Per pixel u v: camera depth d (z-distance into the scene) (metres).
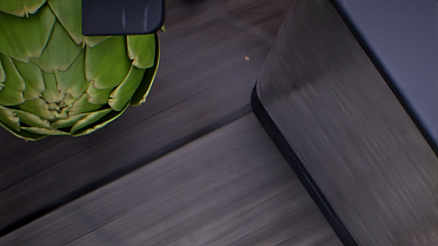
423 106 0.324
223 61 0.524
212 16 0.527
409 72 0.325
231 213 0.514
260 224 0.517
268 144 0.524
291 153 0.501
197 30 0.524
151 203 0.506
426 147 0.332
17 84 0.361
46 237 0.493
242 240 0.514
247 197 0.517
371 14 0.325
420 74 0.325
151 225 0.505
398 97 0.327
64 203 0.515
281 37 0.405
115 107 0.387
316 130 0.436
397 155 0.362
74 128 0.388
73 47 0.358
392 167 0.376
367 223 0.455
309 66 0.390
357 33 0.324
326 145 0.437
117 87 0.377
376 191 0.412
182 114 0.516
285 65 0.418
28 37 0.353
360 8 0.324
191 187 0.512
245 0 0.532
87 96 0.371
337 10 0.327
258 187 0.519
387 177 0.388
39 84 0.359
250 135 0.522
